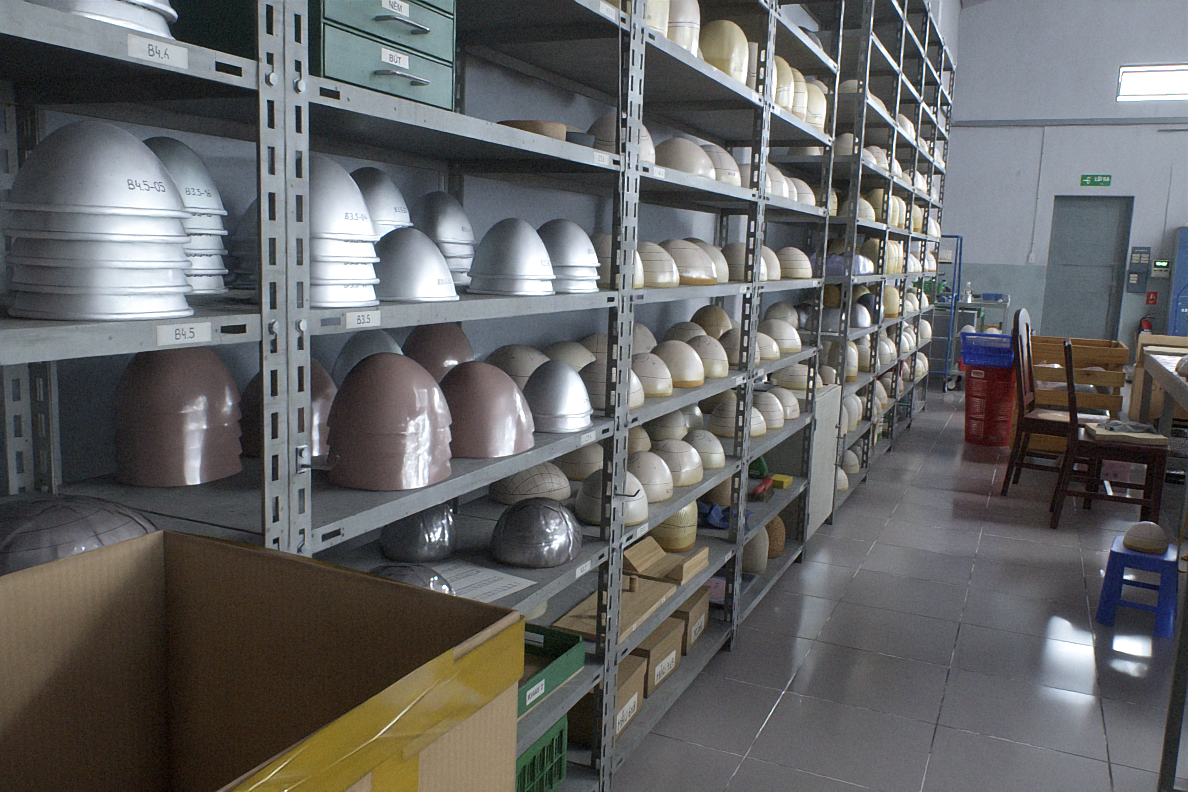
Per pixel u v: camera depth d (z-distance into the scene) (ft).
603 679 7.058
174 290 3.244
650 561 9.239
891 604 11.848
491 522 7.363
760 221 9.705
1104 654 10.563
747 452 10.319
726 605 10.338
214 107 4.735
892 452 21.182
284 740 2.847
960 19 43.712
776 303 15.545
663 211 12.304
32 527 3.093
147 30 3.050
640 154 6.958
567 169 6.807
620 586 7.171
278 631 2.800
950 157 44.580
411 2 4.309
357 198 4.148
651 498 8.066
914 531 15.078
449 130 4.597
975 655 10.407
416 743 2.067
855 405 16.779
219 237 4.684
